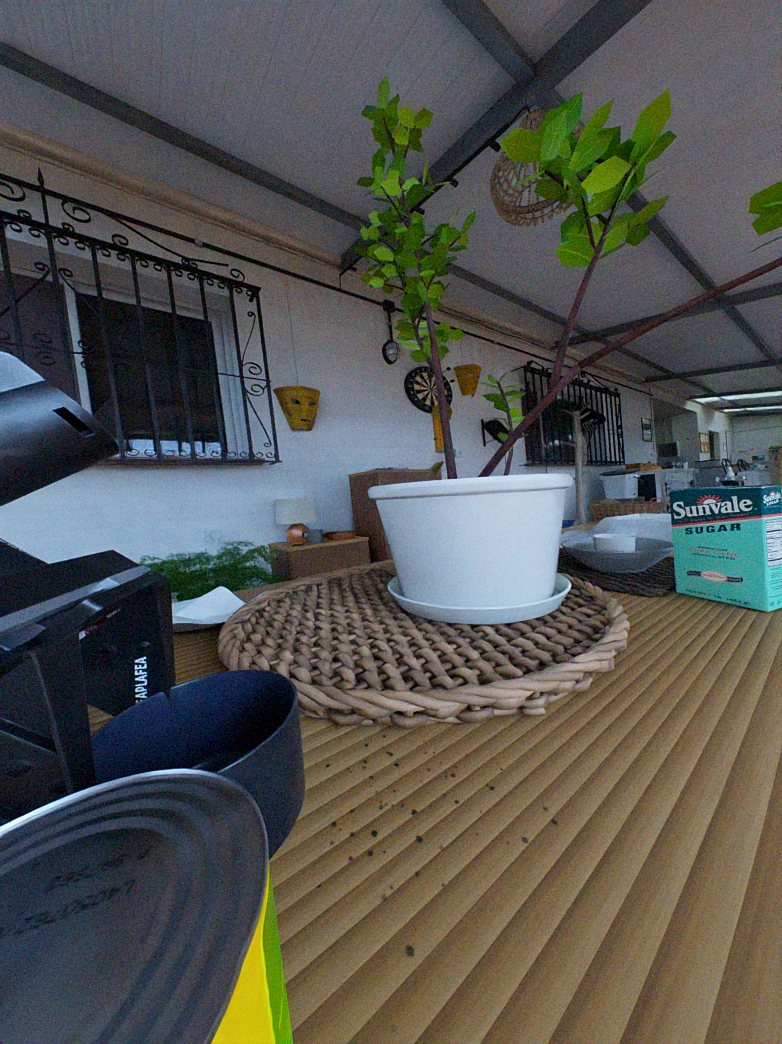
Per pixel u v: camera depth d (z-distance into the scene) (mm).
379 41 1029
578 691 236
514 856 137
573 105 214
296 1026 96
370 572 607
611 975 102
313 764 191
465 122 1271
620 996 98
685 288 2441
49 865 69
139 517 1563
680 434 7052
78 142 1393
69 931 57
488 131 1232
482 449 2973
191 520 1683
